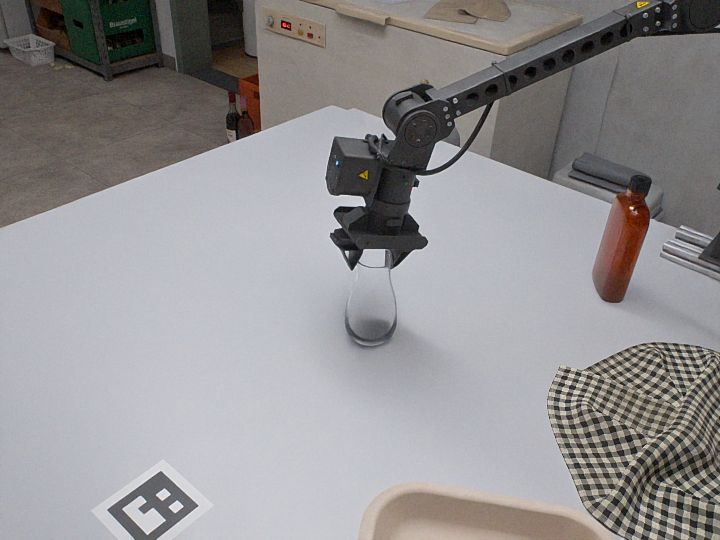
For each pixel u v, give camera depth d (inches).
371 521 28.67
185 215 51.43
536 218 53.29
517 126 89.48
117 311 41.73
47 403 35.36
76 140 129.70
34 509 30.23
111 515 30.11
